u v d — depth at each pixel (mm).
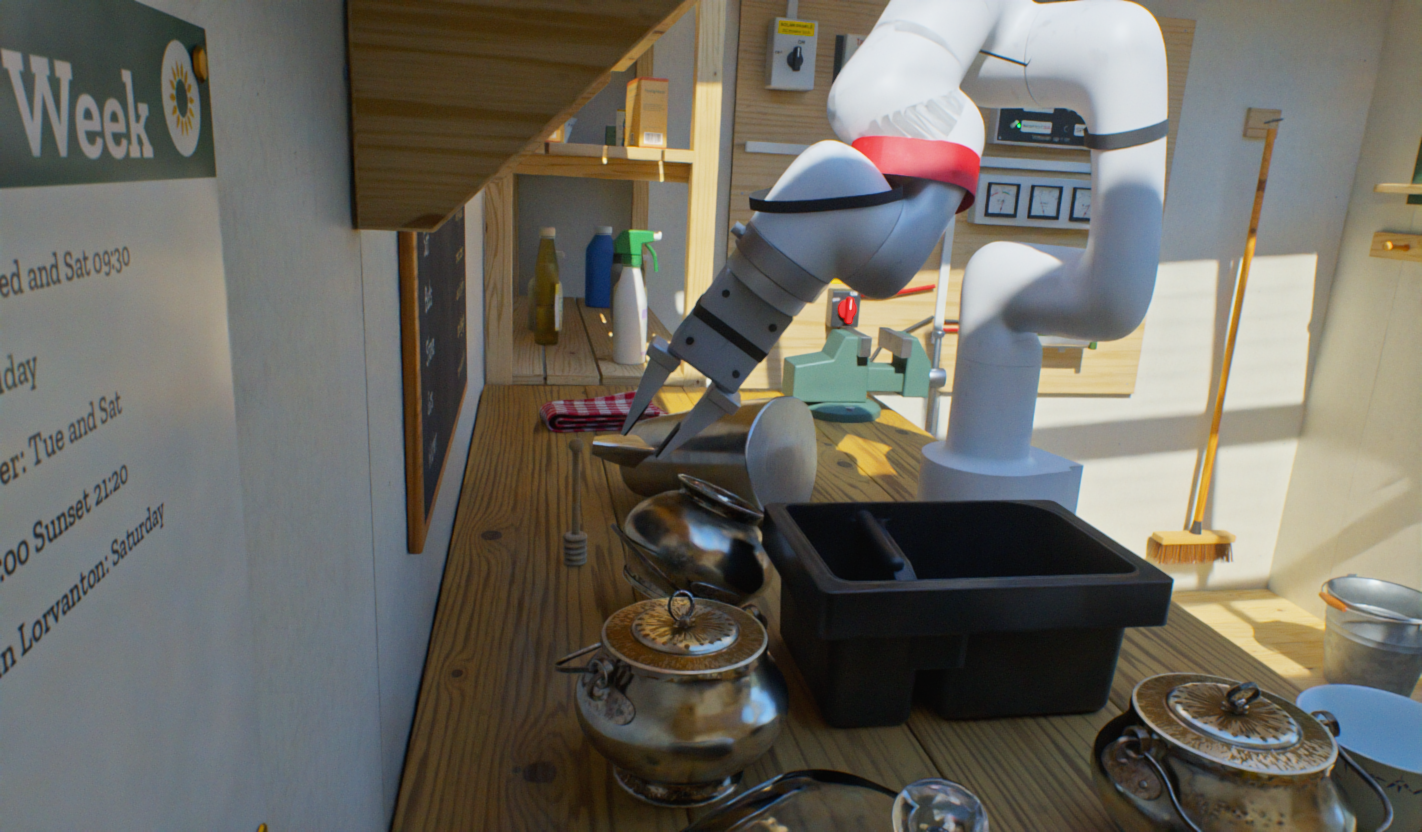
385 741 492
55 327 147
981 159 2602
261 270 262
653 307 2570
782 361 2660
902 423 1382
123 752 172
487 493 995
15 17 135
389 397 503
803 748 583
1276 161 2812
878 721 605
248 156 250
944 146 714
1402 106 2718
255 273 257
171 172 195
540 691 630
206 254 216
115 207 168
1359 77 2793
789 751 579
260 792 260
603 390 1478
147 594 183
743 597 697
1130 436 2960
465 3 381
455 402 833
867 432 1322
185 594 203
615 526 730
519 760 556
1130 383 2889
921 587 569
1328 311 2968
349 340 391
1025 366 897
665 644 511
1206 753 447
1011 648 607
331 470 356
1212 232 2832
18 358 136
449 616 725
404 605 566
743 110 2463
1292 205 2860
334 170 360
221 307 226
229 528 233
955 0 720
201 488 213
